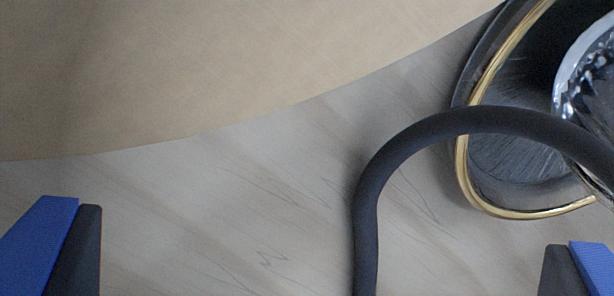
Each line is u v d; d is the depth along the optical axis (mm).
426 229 366
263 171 304
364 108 309
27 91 152
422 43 190
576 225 418
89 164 268
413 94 316
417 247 370
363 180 319
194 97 171
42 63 151
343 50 181
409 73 309
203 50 165
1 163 252
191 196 295
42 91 154
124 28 154
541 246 414
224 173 296
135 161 275
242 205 309
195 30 162
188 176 289
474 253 392
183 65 165
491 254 399
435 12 187
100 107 162
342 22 177
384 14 181
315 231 335
